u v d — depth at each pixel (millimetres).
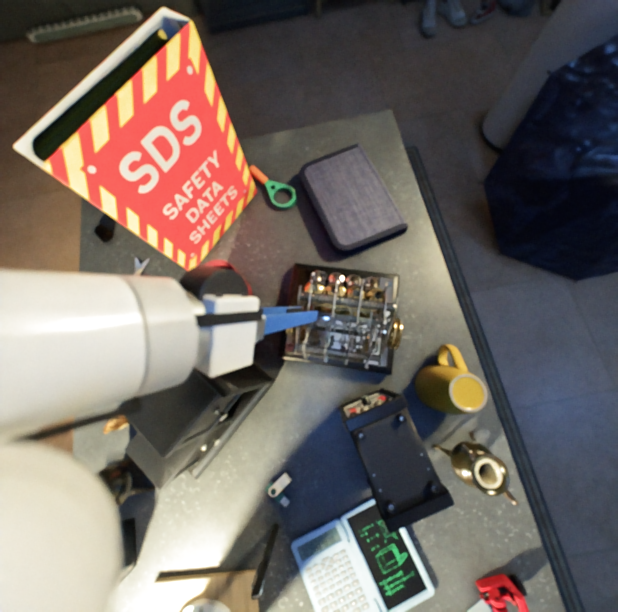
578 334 1235
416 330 511
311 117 1634
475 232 1388
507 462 448
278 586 423
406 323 515
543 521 1062
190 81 341
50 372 98
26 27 1901
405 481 337
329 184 569
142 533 452
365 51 1744
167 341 135
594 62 887
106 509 67
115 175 327
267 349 517
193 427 294
